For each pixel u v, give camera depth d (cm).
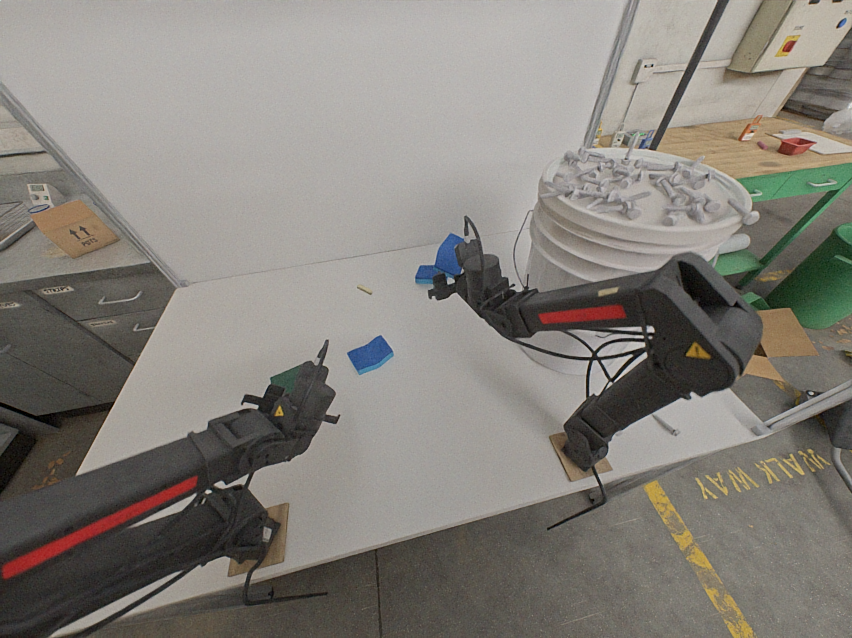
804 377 157.7
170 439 63.2
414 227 101.6
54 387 132.0
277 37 61.8
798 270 175.0
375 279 96.0
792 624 98.3
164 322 86.5
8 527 22.1
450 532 118.4
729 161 136.2
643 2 127.2
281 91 68.2
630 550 112.6
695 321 26.2
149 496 28.4
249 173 78.8
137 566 28.5
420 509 53.0
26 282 93.3
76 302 104.3
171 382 72.7
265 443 37.6
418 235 104.3
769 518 117.6
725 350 25.9
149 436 63.8
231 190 80.8
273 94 68.2
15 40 54.7
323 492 55.4
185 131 69.6
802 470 128.5
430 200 95.7
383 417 64.7
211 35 59.6
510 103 80.4
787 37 134.8
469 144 85.8
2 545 21.2
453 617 102.4
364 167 84.0
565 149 93.3
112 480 27.3
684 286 31.9
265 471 58.2
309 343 79.3
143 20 56.3
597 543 114.4
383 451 59.9
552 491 54.1
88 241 100.0
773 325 140.2
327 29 62.6
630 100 155.4
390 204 93.7
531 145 90.0
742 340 26.6
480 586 107.4
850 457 131.2
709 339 25.8
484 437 61.1
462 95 76.6
